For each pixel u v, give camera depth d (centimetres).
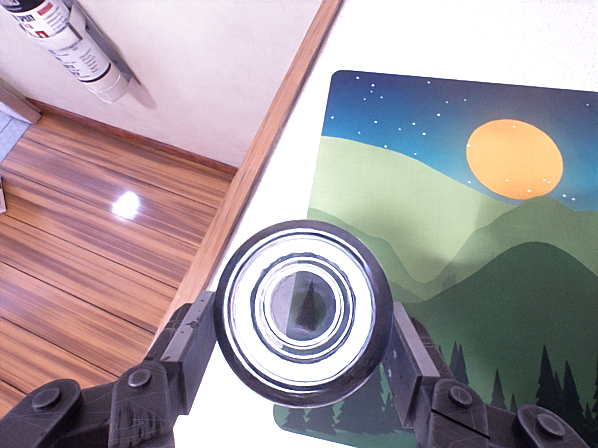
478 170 19.9
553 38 23.2
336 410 15.9
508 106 21.3
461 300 17.3
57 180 108.5
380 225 19.1
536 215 18.6
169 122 84.4
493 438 6.8
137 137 105.6
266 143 20.8
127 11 48.7
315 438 15.7
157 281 94.0
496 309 17.0
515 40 23.3
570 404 15.3
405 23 24.7
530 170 19.6
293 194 20.3
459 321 16.9
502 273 17.6
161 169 107.2
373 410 15.8
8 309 94.2
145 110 83.0
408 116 21.6
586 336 16.3
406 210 19.3
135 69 64.7
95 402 7.0
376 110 21.9
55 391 6.5
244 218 20.0
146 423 6.2
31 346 90.0
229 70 52.9
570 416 15.2
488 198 19.2
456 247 18.3
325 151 21.1
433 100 21.9
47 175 109.5
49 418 6.1
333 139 21.3
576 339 16.3
